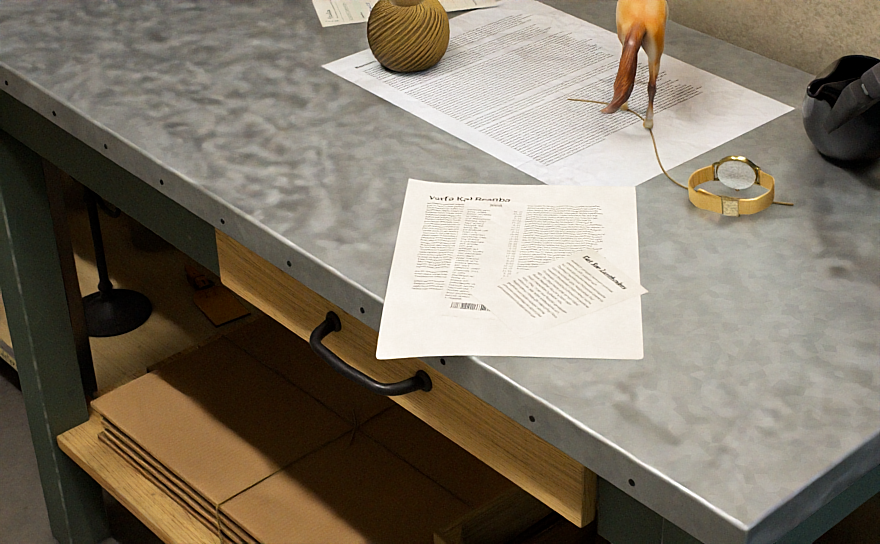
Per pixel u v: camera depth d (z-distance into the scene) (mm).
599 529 1290
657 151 1540
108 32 1806
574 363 1243
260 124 1603
